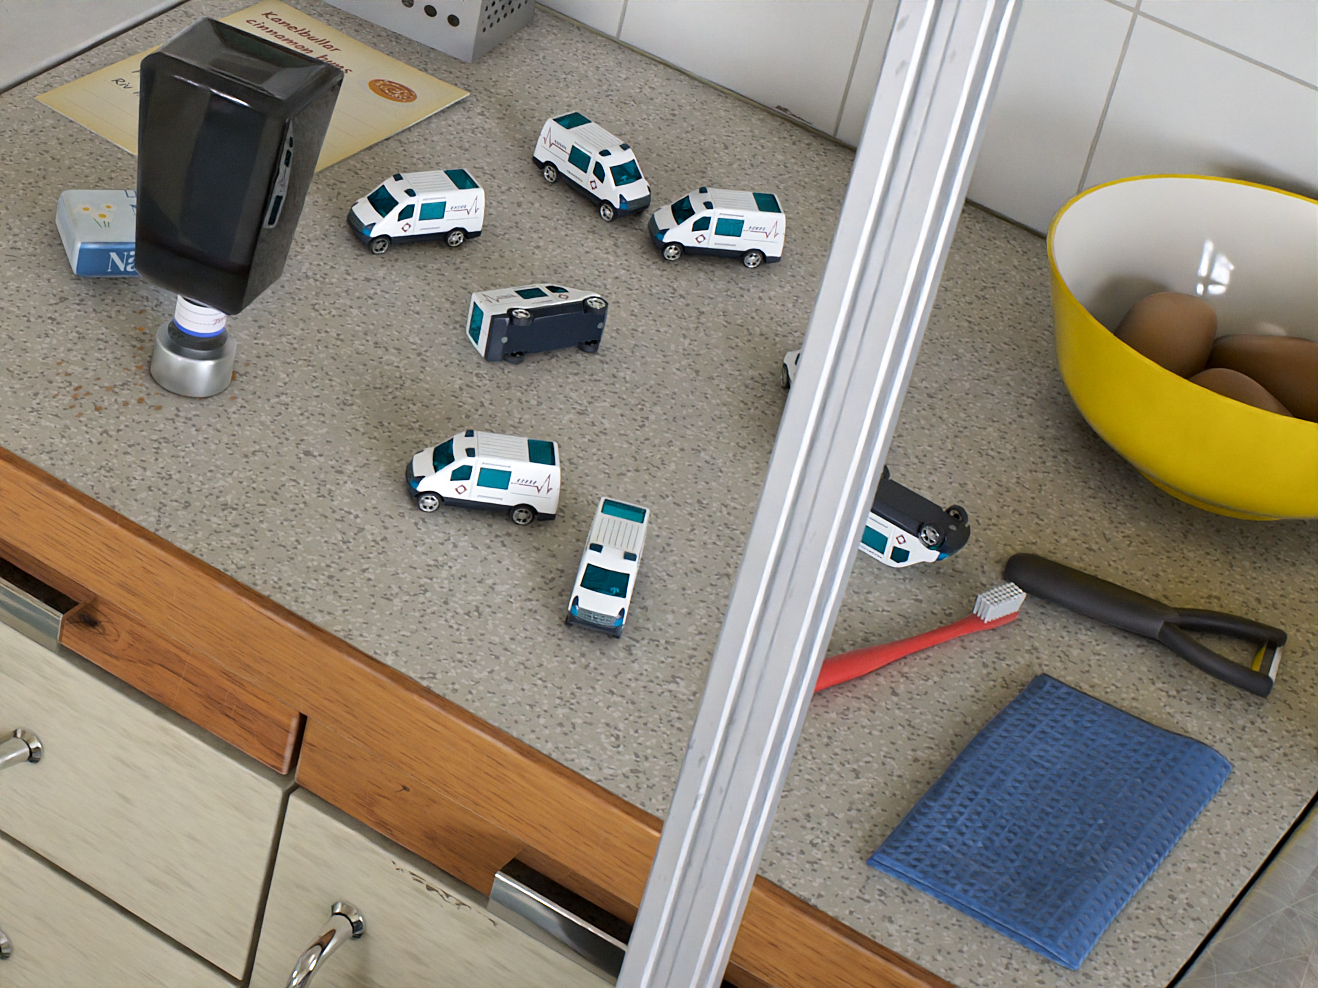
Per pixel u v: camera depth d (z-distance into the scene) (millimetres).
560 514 1645
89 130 1899
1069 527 1689
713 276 1851
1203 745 1537
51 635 1642
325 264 1811
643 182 1887
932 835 1465
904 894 1440
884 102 1074
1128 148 1882
